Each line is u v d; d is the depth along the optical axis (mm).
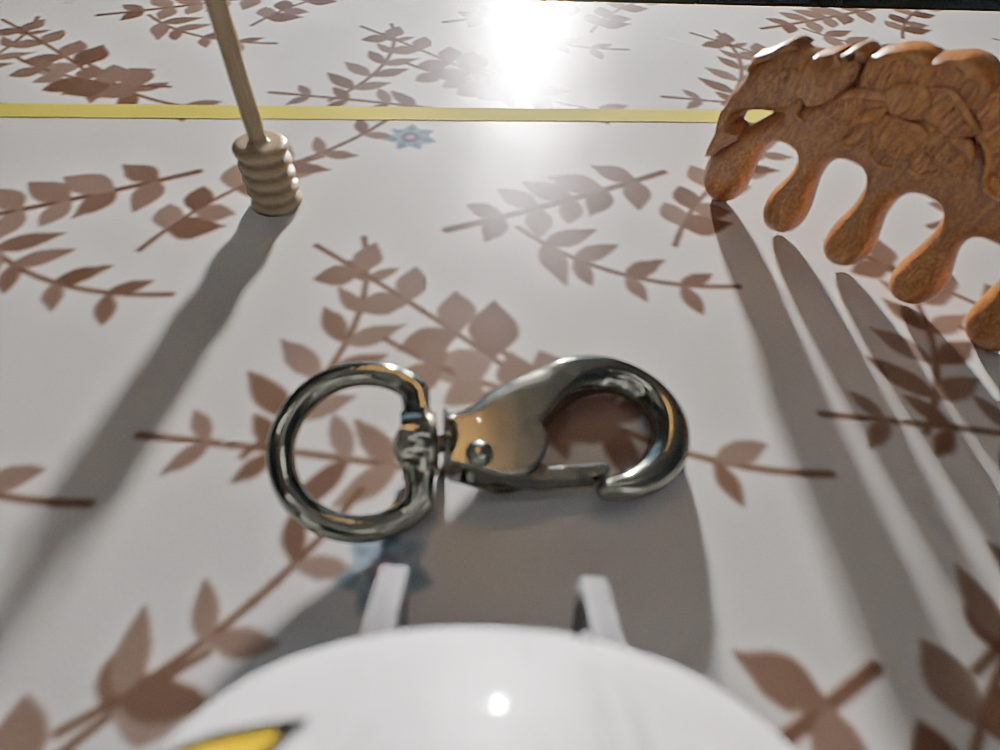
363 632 72
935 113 165
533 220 226
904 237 230
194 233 213
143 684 121
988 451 167
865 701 125
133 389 168
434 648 52
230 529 143
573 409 170
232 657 125
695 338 190
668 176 250
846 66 175
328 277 201
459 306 195
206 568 137
